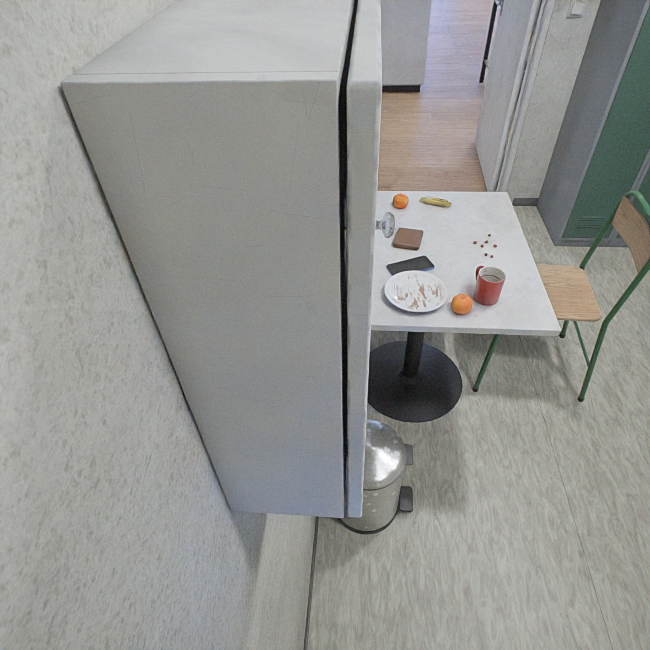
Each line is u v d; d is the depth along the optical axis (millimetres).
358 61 230
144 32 281
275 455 444
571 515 1714
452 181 3503
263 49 246
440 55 5732
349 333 322
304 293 299
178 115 225
